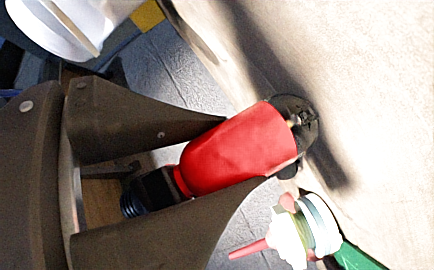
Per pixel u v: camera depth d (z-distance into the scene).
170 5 0.243
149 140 0.071
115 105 0.058
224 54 0.164
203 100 0.495
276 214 0.122
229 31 0.107
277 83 0.092
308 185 0.132
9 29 0.696
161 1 0.300
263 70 0.100
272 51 0.074
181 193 0.078
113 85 0.065
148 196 0.078
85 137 0.053
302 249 0.095
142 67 0.608
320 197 0.114
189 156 0.073
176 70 0.547
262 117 0.063
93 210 0.382
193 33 0.232
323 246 0.093
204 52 0.256
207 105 0.489
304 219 0.115
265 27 0.064
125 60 0.657
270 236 0.222
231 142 0.066
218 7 0.093
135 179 0.080
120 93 0.064
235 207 0.053
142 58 0.619
